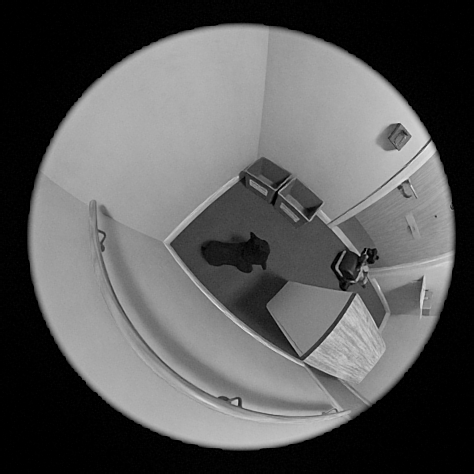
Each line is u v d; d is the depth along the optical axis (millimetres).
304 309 497
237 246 827
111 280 243
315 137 585
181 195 853
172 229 1049
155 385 78
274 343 858
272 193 1049
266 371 407
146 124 275
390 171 274
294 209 962
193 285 888
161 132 372
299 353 268
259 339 809
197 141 586
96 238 196
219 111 481
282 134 764
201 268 1071
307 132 596
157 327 284
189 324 448
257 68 235
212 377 223
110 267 273
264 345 765
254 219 1193
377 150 275
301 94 344
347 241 1114
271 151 1016
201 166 788
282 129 719
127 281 322
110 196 366
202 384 170
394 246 534
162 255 820
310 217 967
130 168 381
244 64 189
